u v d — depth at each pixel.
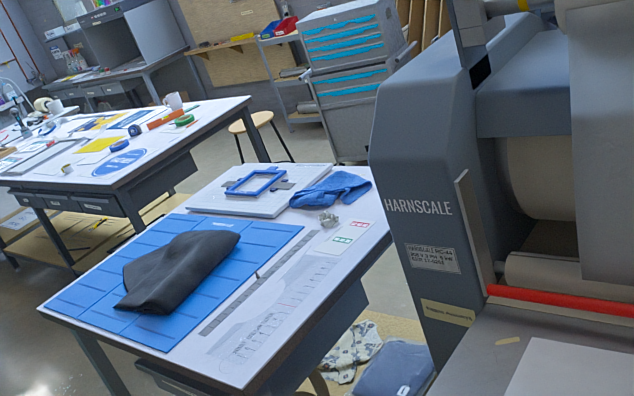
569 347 0.974
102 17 6.114
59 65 8.420
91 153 3.388
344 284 1.460
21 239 4.645
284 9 5.293
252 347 1.330
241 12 5.650
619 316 0.997
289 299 1.451
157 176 3.022
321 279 1.482
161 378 1.530
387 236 1.590
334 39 3.796
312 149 4.886
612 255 0.959
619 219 0.932
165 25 6.218
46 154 3.760
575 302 0.972
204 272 1.660
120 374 2.948
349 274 1.474
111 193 2.865
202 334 1.441
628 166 0.900
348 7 3.714
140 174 2.884
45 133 4.405
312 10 5.173
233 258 1.730
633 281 0.953
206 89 6.668
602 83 0.902
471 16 0.999
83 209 3.167
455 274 1.139
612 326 0.983
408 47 3.715
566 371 0.933
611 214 0.938
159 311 1.580
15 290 4.354
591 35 0.893
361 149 4.077
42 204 3.507
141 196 2.958
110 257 2.045
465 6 0.996
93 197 2.951
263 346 1.320
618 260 0.956
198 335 1.446
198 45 6.289
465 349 1.049
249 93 6.260
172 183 3.091
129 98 7.681
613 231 0.944
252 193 2.032
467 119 1.062
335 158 4.215
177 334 1.472
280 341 1.315
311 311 1.376
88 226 4.386
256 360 1.284
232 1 5.634
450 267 1.136
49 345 3.452
